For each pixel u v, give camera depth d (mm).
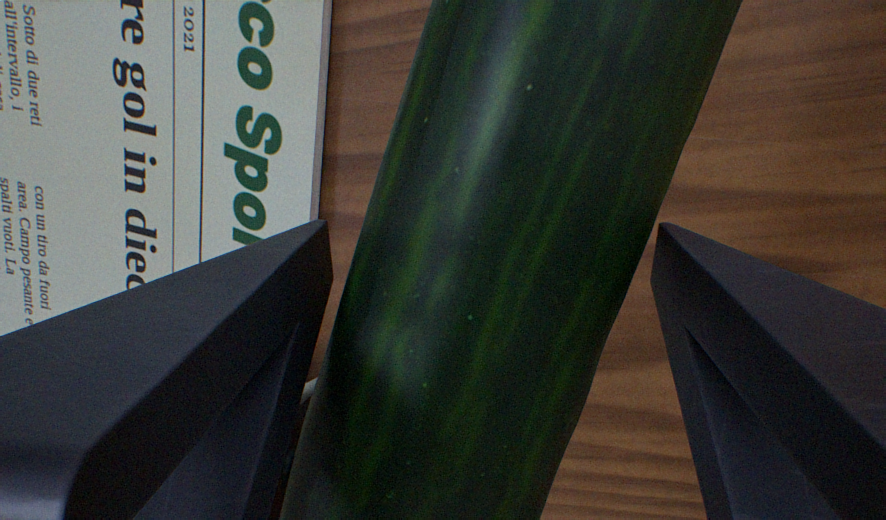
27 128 367
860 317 103
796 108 282
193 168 349
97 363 91
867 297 292
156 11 334
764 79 282
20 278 392
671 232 136
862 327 101
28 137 368
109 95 351
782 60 279
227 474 118
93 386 86
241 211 348
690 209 301
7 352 92
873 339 98
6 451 76
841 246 290
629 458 335
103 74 349
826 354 95
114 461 81
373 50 318
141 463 86
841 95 277
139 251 369
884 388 87
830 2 271
